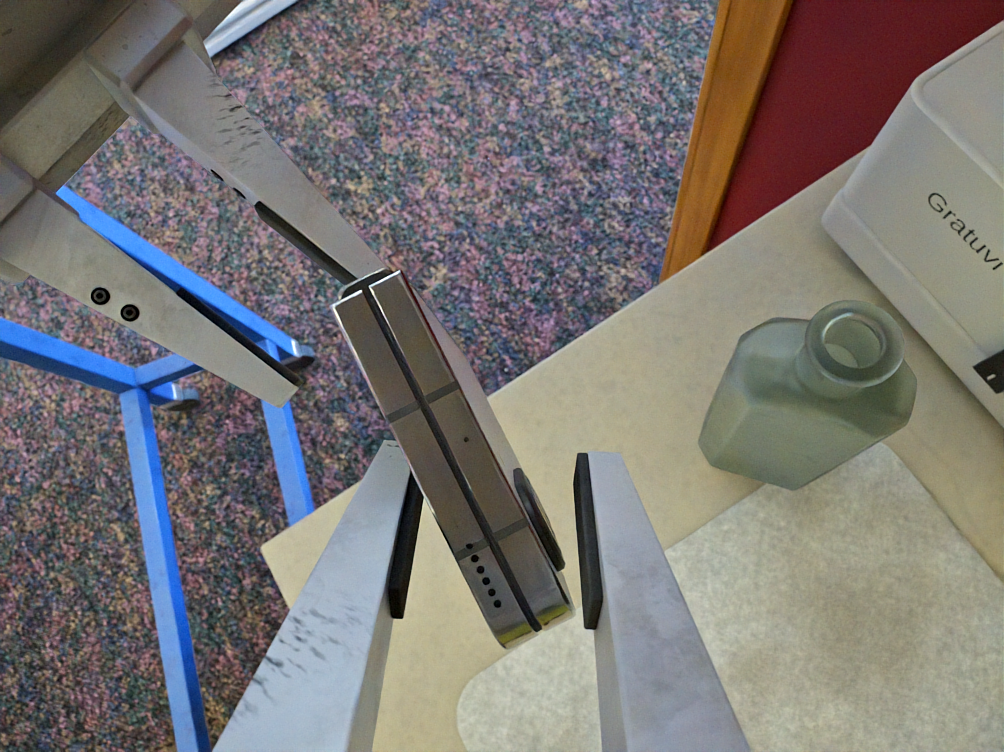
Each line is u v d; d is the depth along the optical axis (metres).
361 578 0.096
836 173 0.431
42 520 1.410
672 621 0.092
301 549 0.424
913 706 0.347
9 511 1.428
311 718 0.078
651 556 0.102
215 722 1.248
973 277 0.318
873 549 0.369
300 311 1.437
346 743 0.075
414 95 1.530
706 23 1.458
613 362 0.423
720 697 0.082
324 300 1.434
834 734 0.350
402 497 0.111
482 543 0.105
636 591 0.096
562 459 0.412
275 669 0.083
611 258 1.355
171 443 1.407
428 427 0.106
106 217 0.821
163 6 0.136
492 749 0.374
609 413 0.415
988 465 0.374
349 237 0.147
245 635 1.280
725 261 0.428
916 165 0.309
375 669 0.091
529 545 0.105
